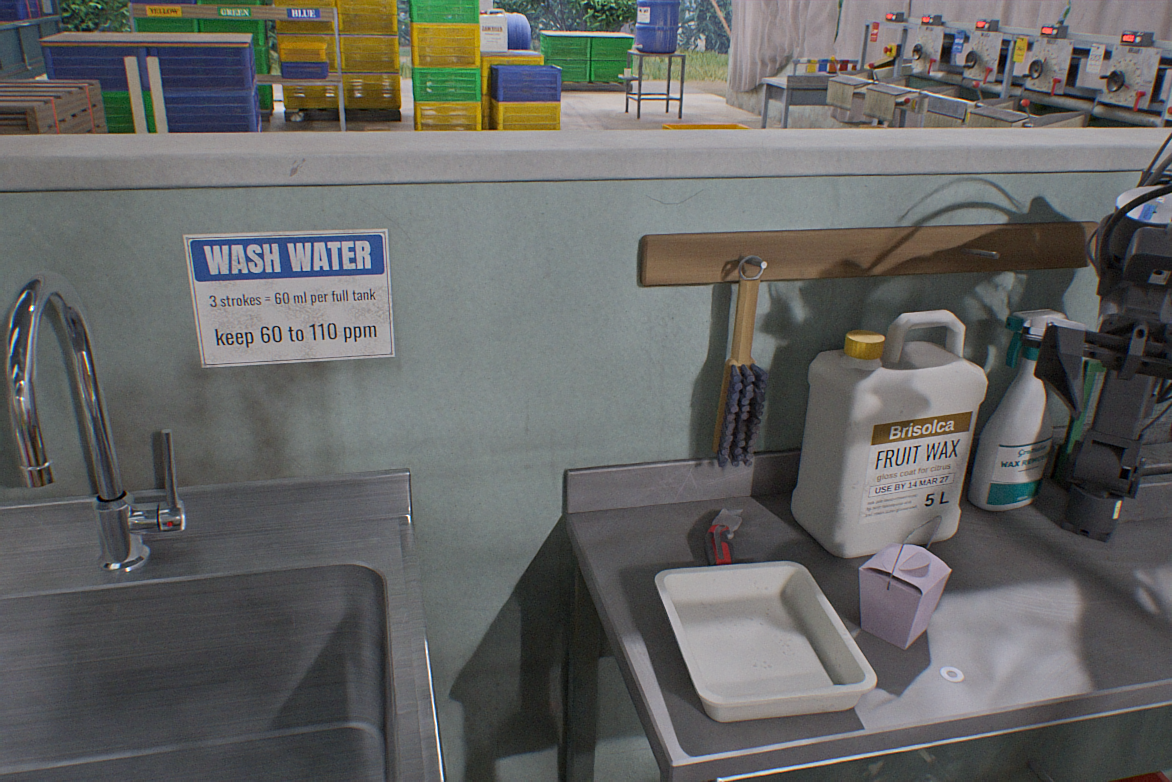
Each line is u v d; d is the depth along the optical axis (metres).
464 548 1.230
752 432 1.180
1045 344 0.803
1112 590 1.103
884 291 1.224
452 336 1.112
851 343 1.089
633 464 1.229
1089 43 4.180
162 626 1.056
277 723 1.133
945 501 1.161
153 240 0.993
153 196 0.976
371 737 1.135
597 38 13.133
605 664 1.361
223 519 1.118
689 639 0.994
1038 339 0.815
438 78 8.595
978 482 1.257
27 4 7.969
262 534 1.126
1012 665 0.976
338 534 1.131
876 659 0.979
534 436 1.189
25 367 0.786
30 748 1.069
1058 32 4.350
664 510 1.242
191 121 6.248
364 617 1.102
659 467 1.231
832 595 1.080
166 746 1.107
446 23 8.422
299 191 1.008
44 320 0.999
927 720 0.901
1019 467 1.237
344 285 1.056
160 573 1.048
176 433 1.081
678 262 1.122
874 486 1.111
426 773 0.797
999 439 1.221
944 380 1.087
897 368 1.093
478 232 1.070
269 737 1.130
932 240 1.190
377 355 1.097
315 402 1.105
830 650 0.970
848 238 1.162
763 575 1.062
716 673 0.947
